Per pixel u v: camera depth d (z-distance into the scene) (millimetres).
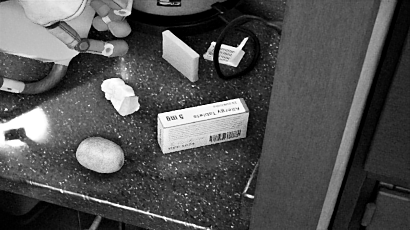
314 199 1001
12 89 1224
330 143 914
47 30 1122
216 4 1300
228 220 1138
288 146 938
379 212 1340
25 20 1201
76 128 1215
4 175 1169
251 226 1085
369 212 1330
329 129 897
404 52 1018
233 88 1262
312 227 1048
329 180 971
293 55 828
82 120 1223
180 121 1152
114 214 1163
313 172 962
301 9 780
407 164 1174
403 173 1191
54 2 1072
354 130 1111
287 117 901
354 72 823
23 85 1224
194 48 1303
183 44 1238
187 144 1191
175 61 1269
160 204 1149
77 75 1268
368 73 970
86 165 1154
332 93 854
